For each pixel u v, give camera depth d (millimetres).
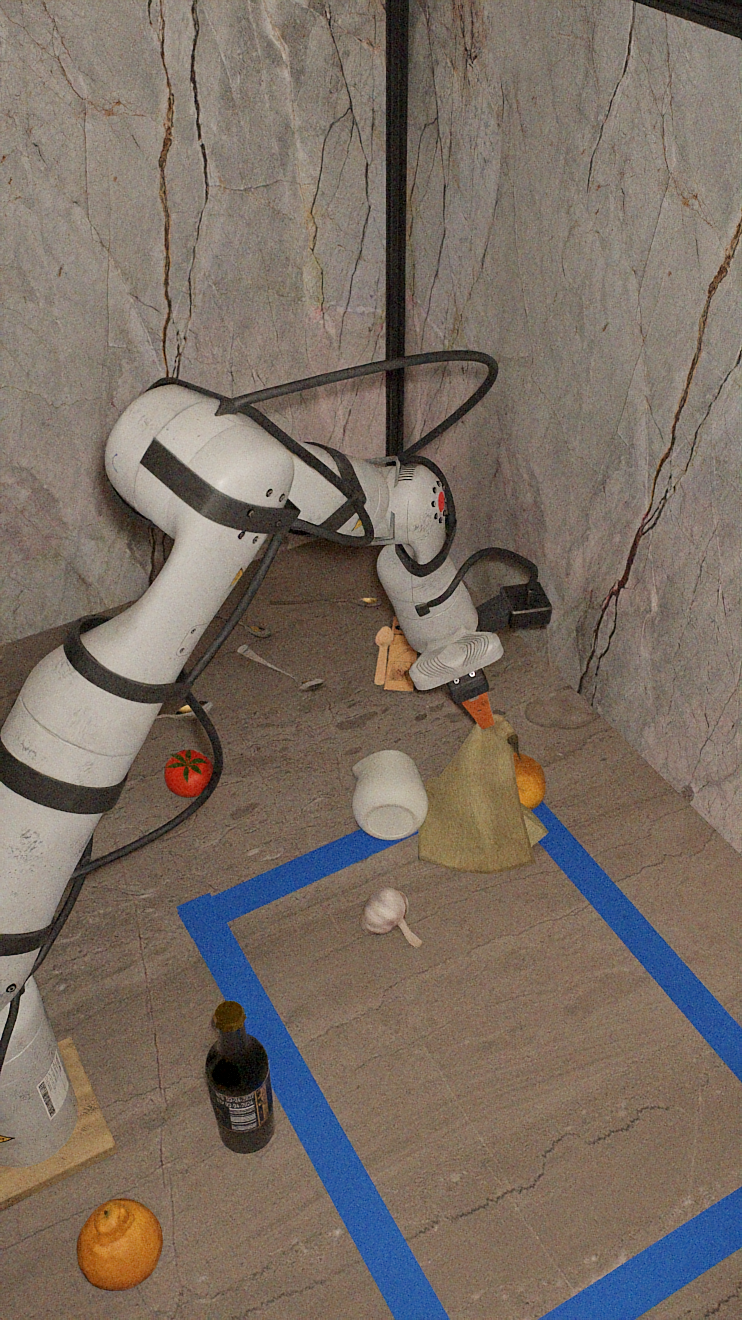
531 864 1340
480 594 1693
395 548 1098
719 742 1310
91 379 1463
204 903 1307
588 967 1240
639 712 1432
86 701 790
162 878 1333
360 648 1616
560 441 1386
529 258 1318
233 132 1367
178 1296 1007
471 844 1344
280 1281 1015
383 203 1517
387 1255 1029
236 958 1254
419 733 1495
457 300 1481
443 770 1448
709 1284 1008
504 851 1337
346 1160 1092
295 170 1431
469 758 1319
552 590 1515
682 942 1261
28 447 1476
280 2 1306
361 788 1332
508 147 1284
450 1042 1178
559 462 1402
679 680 1337
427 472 1043
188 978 1237
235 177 1400
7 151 1259
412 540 1048
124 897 1315
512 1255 1028
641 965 1240
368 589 1710
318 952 1258
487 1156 1093
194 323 1486
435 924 1282
